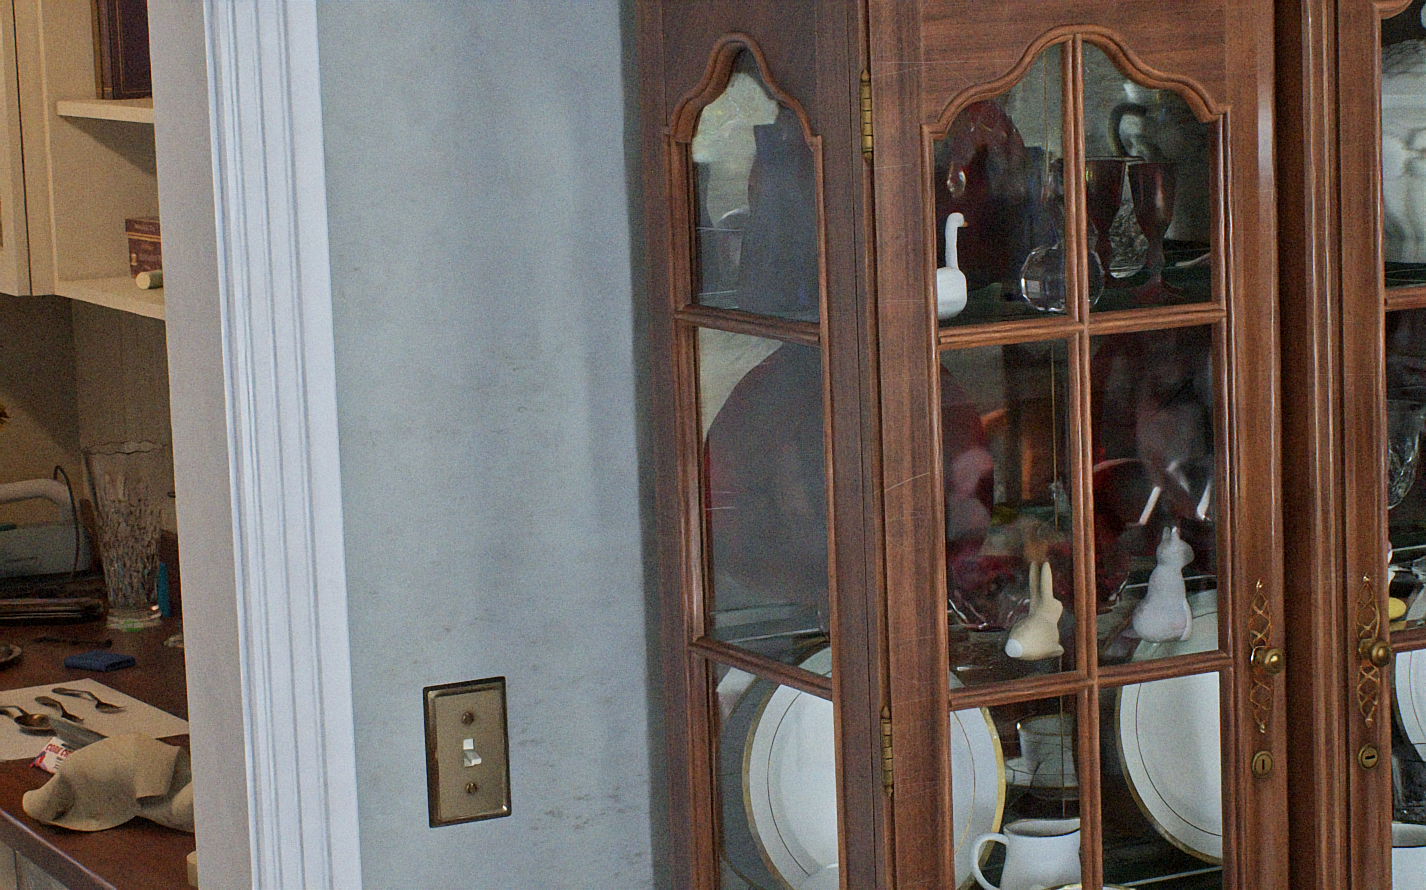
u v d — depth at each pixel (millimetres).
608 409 3150
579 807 3176
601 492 3155
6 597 5402
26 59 4825
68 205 4852
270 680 3023
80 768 3979
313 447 3011
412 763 3099
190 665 3133
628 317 3150
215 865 3124
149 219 4827
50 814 3995
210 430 3029
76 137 4848
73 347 5762
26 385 5734
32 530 5543
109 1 4763
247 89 2960
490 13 3063
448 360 3077
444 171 3058
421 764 3103
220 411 3002
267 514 3004
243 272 2979
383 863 3096
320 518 3019
